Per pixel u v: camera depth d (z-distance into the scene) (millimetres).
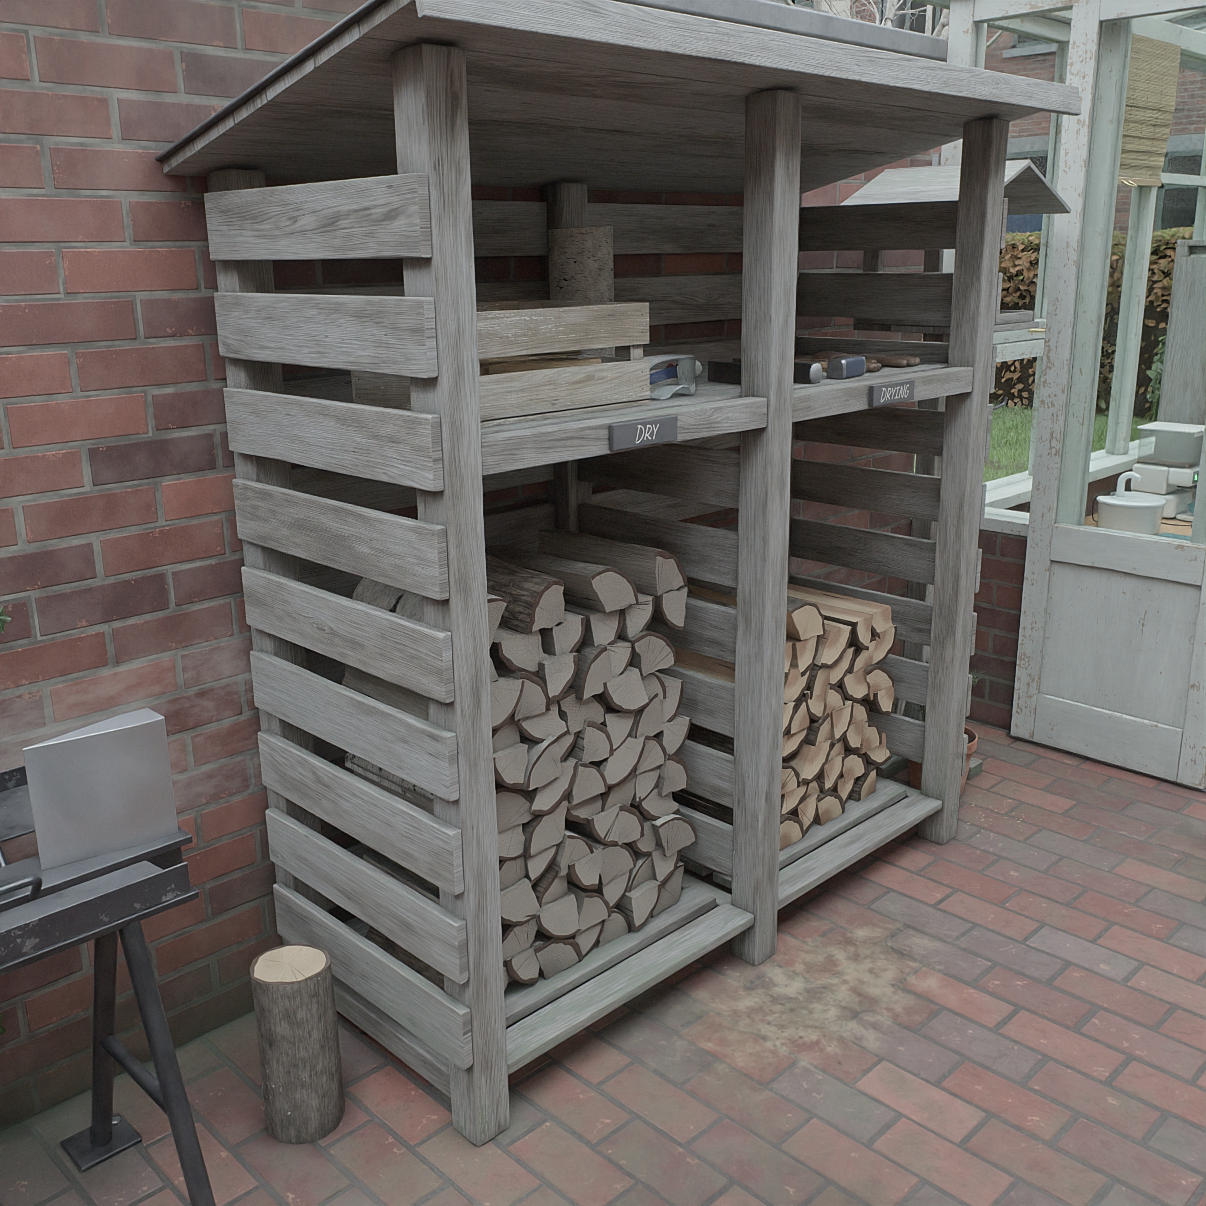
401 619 1783
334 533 1856
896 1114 2029
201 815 2172
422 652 1748
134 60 1847
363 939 2085
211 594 2104
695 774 2497
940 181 2935
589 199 2547
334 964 2154
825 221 2895
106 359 1901
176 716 2101
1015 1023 2262
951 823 2949
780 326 2115
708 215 2776
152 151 1891
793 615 2557
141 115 1869
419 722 1804
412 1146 1974
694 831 2428
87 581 1946
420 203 1549
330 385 2163
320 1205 1854
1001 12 3233
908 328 2996
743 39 1754
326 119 1775
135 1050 2166
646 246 2654
